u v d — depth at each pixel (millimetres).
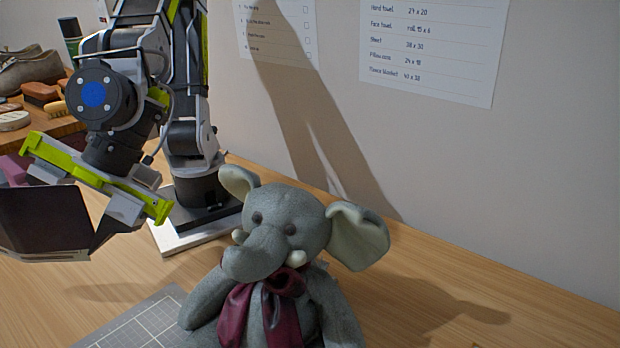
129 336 536
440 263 621
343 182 808
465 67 563
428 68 598
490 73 544
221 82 946
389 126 684
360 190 786
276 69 810
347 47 679
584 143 504
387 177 729
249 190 492
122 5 556
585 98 485
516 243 614
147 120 518
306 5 700
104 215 514
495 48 528
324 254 653
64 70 1375
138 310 573
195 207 739
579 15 458
